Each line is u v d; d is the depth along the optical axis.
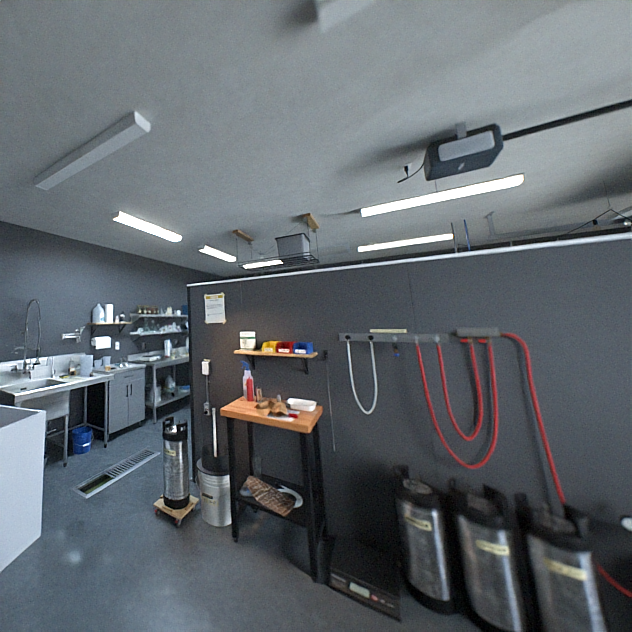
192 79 1.447
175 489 2.234
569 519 1.355
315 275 2.253
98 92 1.516
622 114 1.771
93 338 4.158
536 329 1.546
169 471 2.266
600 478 1.380
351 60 1.359
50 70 1.378
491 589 1.373
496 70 1.432
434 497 1.557
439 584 1.492
